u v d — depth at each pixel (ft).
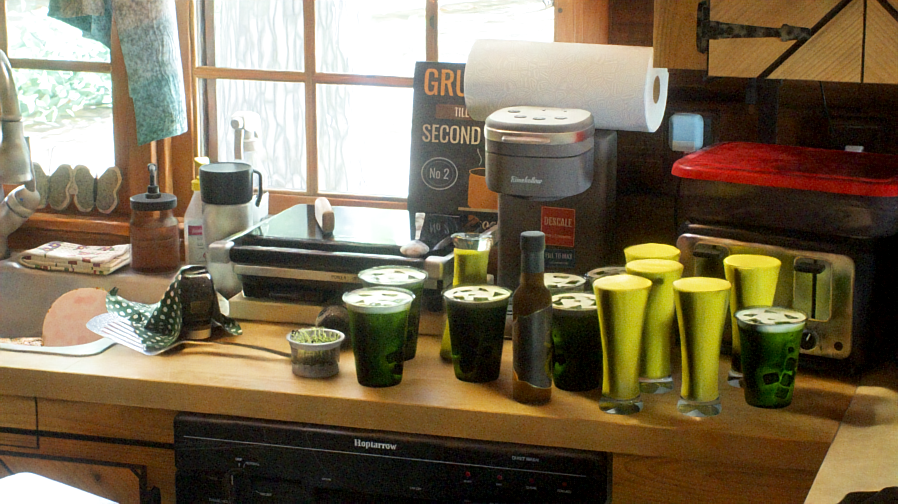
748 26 9.690
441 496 9.656
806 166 10.171
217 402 9.956
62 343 11.089
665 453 9.377
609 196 10.811
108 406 10.222
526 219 10.871
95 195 12.292
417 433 9.716
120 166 12.294
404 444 9.652
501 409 9.592
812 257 9.924
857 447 9.091
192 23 11.992
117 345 10.569
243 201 11.239
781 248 10.007
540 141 10.229
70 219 12.215
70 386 10.162
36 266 11.961
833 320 9.935
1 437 10.426
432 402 9.691
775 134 10.987
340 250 10.792
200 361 10.307
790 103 11.069
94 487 10.254
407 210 11.700
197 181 11.763
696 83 11.136
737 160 10.309
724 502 9.436
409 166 11.687
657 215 11.351
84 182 12.320
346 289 10.811
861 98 10.926
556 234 10.841
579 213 10.783
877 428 9.328
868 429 9.315
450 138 11.619
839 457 8.971
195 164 11.736
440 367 10.202
